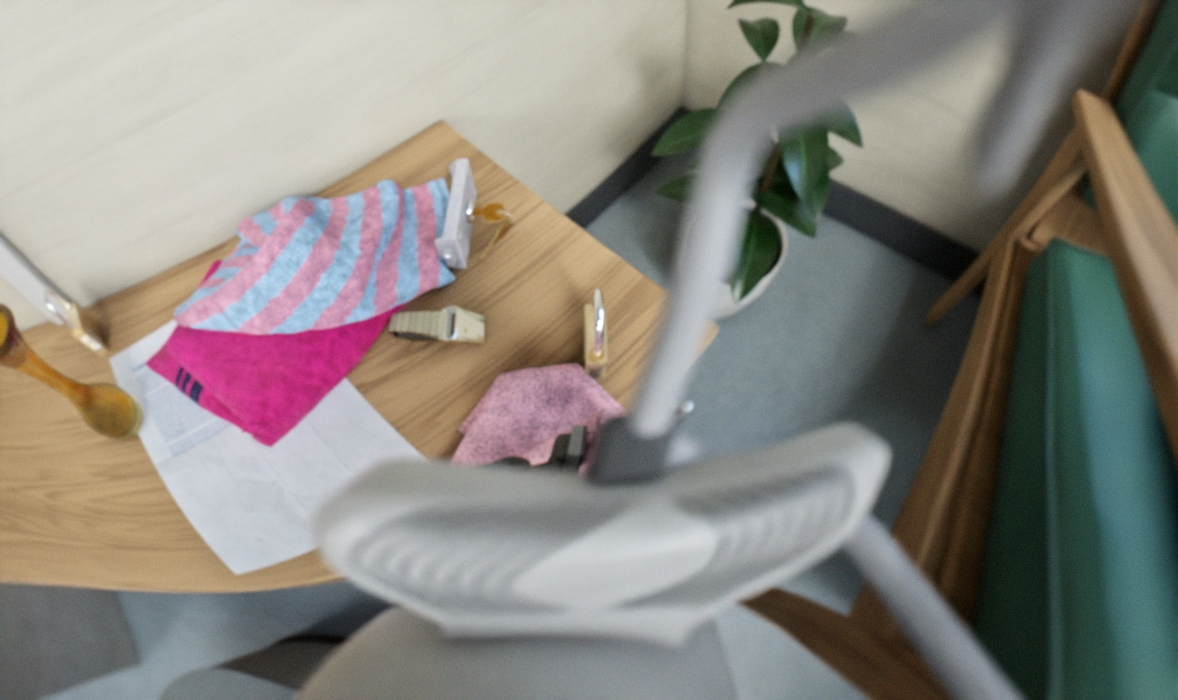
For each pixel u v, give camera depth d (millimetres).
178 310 367
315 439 263
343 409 287
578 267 359
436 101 589
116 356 348
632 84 835
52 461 197
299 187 521
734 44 801
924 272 365
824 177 419
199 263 461
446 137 564
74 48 363
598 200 885
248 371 300
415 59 553
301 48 477
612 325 299
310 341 325
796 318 517
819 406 314
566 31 682
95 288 418
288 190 515
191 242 469
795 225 431
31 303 377
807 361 423
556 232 400
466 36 583
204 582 98
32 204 365
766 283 521
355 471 233
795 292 564
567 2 665
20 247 363
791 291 571
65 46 358
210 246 482
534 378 259
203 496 205
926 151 425
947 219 345
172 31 406
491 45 610
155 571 93
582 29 702
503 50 624
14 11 327
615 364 268
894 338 304
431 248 391
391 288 354
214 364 306
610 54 764
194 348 321
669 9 837
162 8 396
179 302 413
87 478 192
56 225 383
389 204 438
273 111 480
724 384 484
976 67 307
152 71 405
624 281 331
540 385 253
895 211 491
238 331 329
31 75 346
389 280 361
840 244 587
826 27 408
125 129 404
